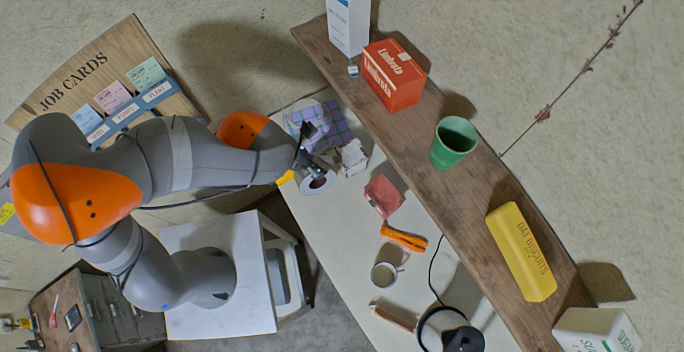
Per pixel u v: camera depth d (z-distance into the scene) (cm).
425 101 57.7
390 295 82.4
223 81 86.5
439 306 78.6
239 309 83.6
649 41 17.1
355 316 79.7
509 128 46.9
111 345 88.6
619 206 30.1
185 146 37.2
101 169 25.1
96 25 43.3
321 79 116.6
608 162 29.7
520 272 39.4
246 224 96.2
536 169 45.1
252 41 80.1
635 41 18.8
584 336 28.9
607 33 21.6
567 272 42.1
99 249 32.3
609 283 35.9
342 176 99.1
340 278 84.7
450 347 56.7
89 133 60.8
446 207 48.1
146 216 116.8
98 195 24.1
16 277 70.6
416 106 57.1
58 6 32.4
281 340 148.3
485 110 50.6
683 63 14.3
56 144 21.3
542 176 44.3
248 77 92.0
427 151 52.7
